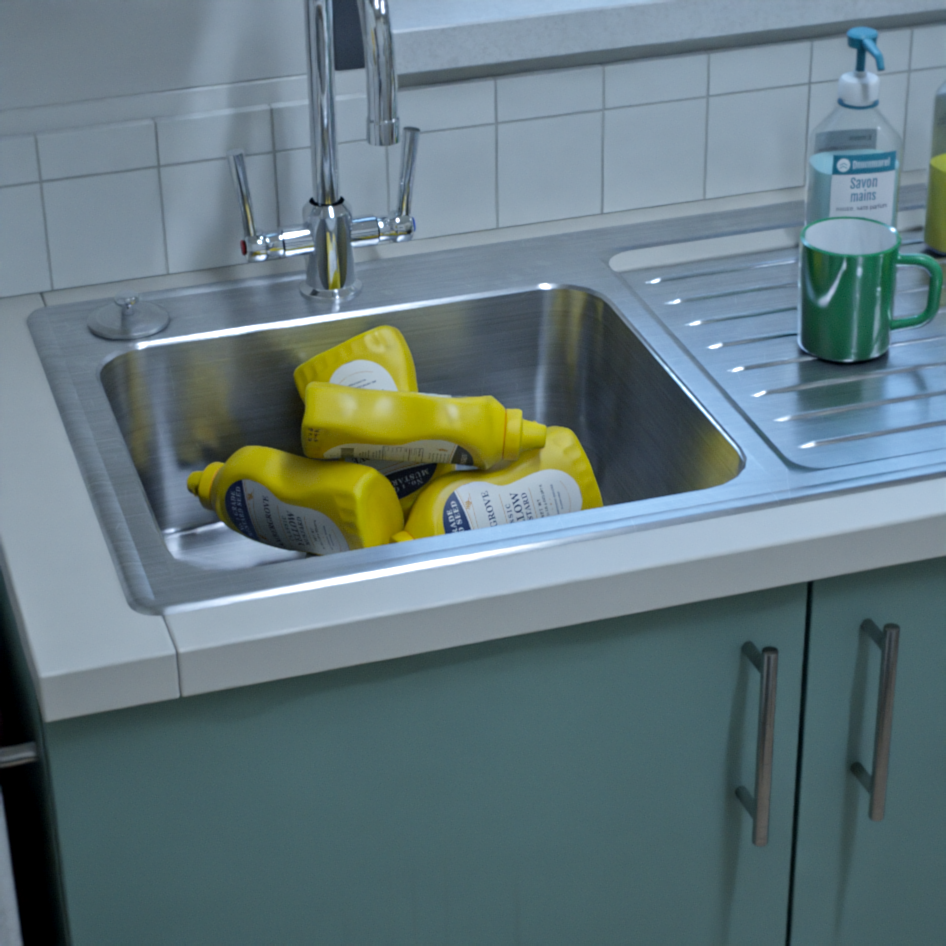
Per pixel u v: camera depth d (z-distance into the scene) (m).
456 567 1.635
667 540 1.662
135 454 1.974
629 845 1.772
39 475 1.759
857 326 1.885
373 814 1.686
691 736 1.742
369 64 1.737
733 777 1.772
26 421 1.834
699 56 2.128
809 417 1.828
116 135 1.997
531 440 1.881
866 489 1.718
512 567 1.634
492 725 1.681
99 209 2.023
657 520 1.679
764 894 1.837
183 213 2.048
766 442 1.781
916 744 1.813
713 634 1.704
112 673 1.543
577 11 2.056
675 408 1.885
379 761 1.666
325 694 1.626
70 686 1.538
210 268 2.079
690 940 1.836
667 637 1.693
